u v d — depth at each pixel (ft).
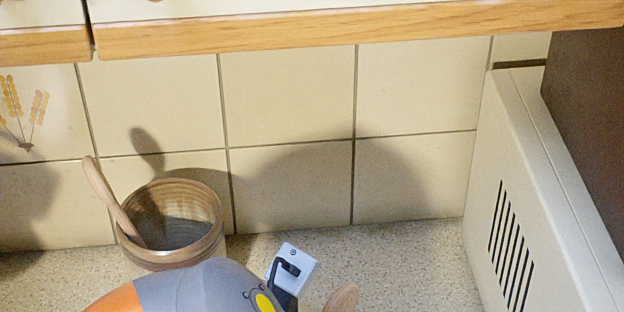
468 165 3.566
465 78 3.262
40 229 3.553
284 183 3.524
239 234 3.696
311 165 3.474
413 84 3.254
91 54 1.795
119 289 2.019
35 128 3.206
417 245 3.656
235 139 3.344
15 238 3.572
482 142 3.185
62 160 3.332
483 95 3.125
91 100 3.148
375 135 3.403
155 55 1.807
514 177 2.828
